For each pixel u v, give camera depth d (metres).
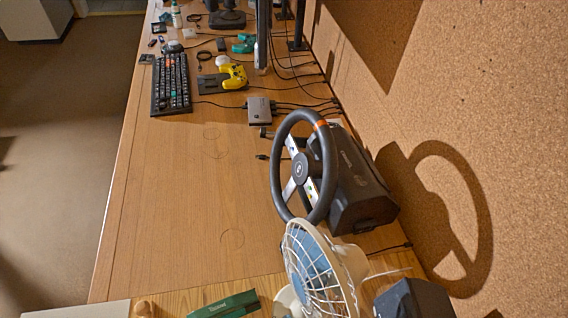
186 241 0.738
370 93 0.897
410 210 0.763
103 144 1.949
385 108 0.824
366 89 0.918
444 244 0.652
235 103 1.098
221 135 0.986
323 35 1.222
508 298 0.510
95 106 2.192
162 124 1.009
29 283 1.368
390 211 0.733
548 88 0.411
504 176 0.492
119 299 0.645
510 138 0.474
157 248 0.723
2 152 1.870
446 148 0.614
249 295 0.614
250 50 1.318
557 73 0.398
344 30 1.024
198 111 1.060
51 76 2.411
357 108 0.993
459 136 0.576
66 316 0.618
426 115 0.663
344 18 1.013
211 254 0.719
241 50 1.304
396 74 0.756
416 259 0.732
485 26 0.495
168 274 0.684
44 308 1.303
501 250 0.513
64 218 1.590
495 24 0.477
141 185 0.842
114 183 0.843
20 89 2.286
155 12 1.563
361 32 0.909
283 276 0.691
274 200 0.776
